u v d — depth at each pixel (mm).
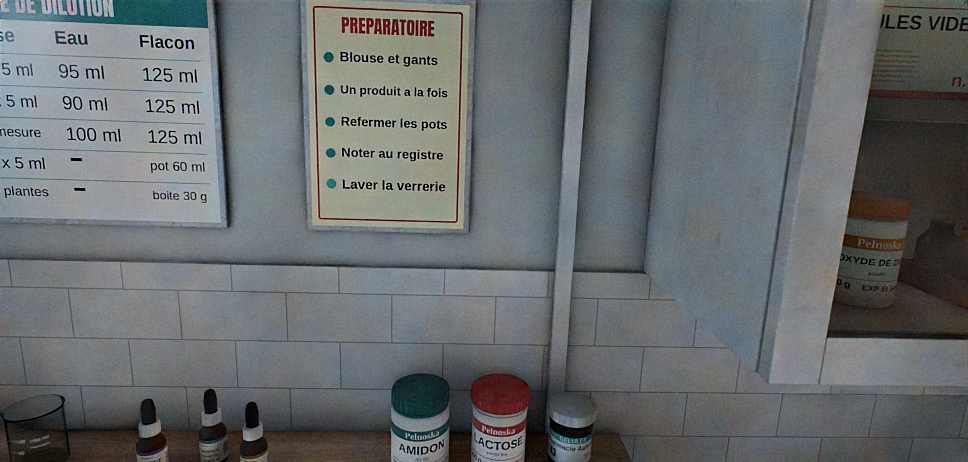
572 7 686
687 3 647
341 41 691
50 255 741
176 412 783
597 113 734
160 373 770
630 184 756
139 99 695
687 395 813
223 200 726
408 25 691
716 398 816
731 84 534
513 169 745
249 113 714
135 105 696
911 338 457
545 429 804
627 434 822
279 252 754
